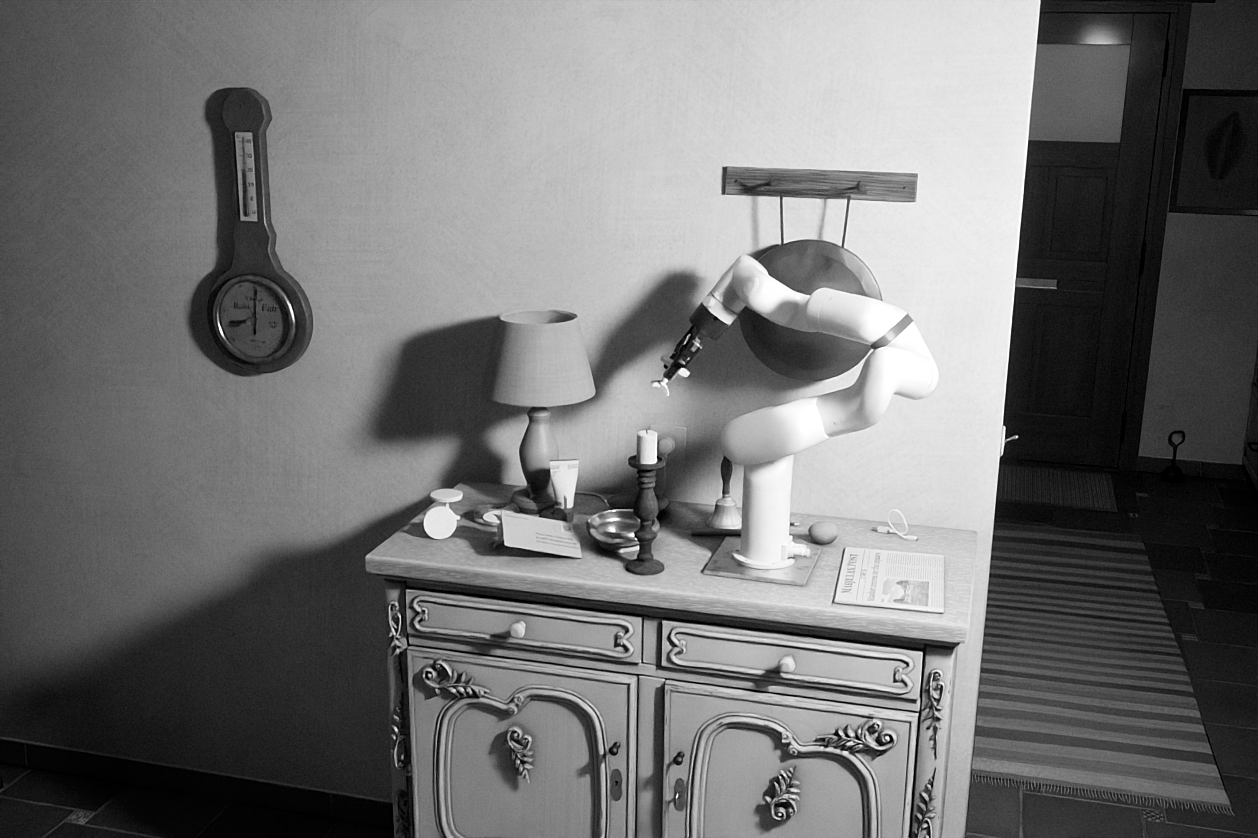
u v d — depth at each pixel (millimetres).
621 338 3072
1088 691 4398
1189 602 5125
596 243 3029
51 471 3583
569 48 2930
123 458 3512
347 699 3527
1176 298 6435
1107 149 6343
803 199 2884
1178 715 4249
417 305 3182
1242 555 5605
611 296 3052
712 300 2765
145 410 3456
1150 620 4947
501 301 3125
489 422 3213
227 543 3497
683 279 2998
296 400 3334
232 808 3682
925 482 2976
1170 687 4433
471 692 2795
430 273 3152
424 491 3307
